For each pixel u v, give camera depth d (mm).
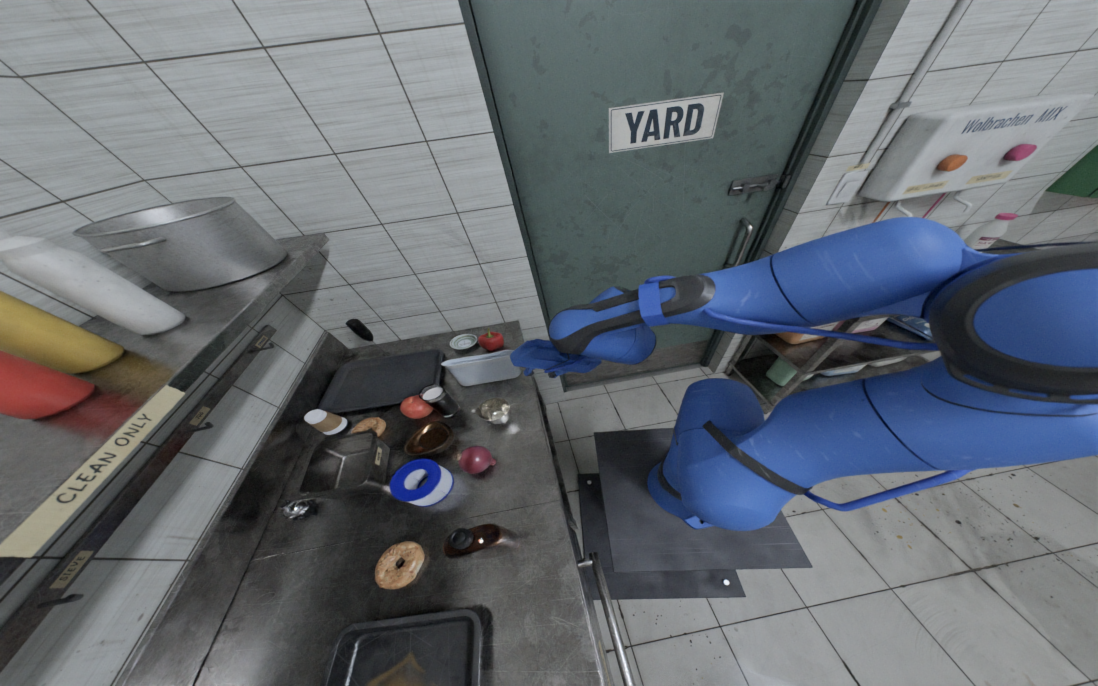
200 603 550
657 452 748
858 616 1038
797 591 1102
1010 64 791
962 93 828
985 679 911
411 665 501
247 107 620
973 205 1157
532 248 1101
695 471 381
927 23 695
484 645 513
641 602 1122
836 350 1377
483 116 695
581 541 1290
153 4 505
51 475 283
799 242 1160
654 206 1049
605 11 664
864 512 1267
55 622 415
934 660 948
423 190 798
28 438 323
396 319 1132
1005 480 1304
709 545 593
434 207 836
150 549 523
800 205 1037
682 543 600
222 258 563
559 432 1705
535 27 665
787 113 885
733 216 1134
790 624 1040
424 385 994
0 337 346
